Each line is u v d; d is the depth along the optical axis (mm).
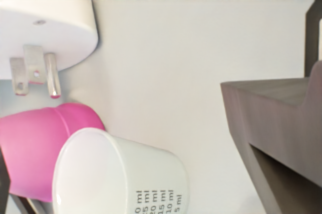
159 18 299
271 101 108
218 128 272
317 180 93
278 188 123
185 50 287
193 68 283
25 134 303
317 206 119
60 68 340
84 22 304
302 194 121
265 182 127
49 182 308
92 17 314
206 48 279
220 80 273
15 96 380
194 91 282
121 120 314
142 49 306
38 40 307
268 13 257
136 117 307
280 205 120
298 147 99
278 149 111
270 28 256
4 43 303
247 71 263
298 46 246
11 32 295
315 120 88
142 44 306
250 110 125
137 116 307
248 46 263
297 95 105
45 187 309
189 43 286
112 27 322
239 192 263
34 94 366
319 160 90
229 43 270
